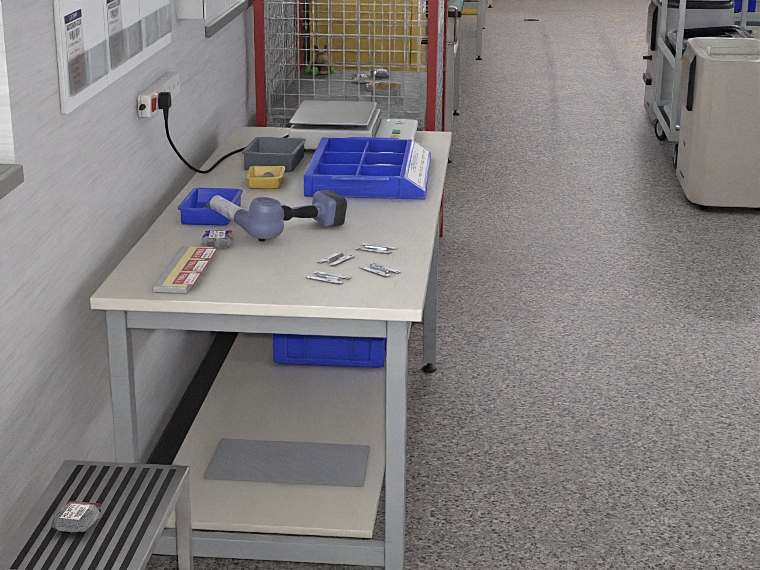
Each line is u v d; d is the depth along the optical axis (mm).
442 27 4928
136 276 2720
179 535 2502
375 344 3576
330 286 2669
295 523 2825
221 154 3680
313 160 3402
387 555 2767
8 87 2266
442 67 5078
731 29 6779
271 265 2789
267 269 2765
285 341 3597
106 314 2643
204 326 2637
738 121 5649
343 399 3419
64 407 2629
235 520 2836
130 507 2327
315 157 3431
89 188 2741
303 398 3423
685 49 6320
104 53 2771
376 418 3313
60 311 2583
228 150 3723
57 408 2586
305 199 3261
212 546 2804
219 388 3480
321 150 3501
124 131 2986
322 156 3484
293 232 3007
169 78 3269
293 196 3286
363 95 4412
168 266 2737
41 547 2198
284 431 3242
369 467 3067
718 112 5649
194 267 2729
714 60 5589
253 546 2795
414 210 3176
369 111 3791
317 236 2980
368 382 3521
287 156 3488
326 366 3620
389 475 2704
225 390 3468
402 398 2644
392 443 2680
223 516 2851
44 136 2456
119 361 2674
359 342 3586
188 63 3582
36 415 2466
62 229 2578
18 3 2299
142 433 3237
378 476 3026
